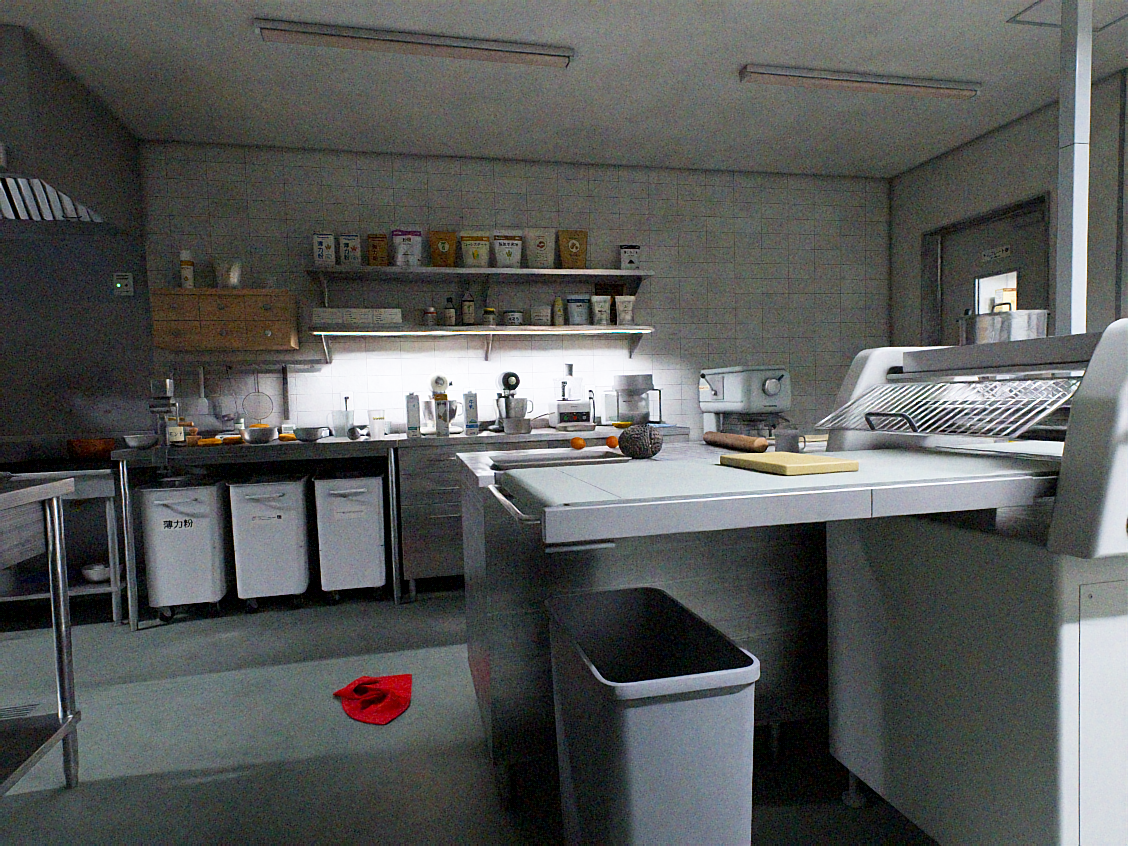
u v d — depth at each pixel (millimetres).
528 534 1648
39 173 2653
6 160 2589
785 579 1816
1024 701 1159
